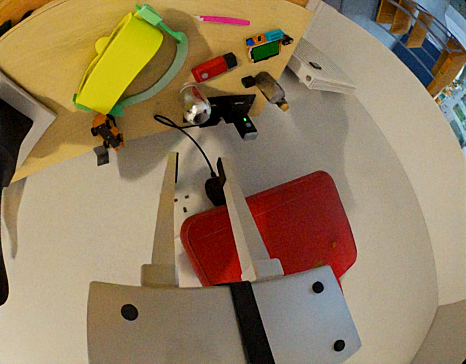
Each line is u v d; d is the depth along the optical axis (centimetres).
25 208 23.5
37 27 6.6
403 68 52.0
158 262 8.1
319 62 69.5
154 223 32.5
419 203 63.7
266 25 23.3
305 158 49.8
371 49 64.0
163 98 30.8
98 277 24.8
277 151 48.0
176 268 8.0
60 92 17.7
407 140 65.2
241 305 5.6
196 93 27.6
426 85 115.8
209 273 20.6
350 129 66.0
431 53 83.7
